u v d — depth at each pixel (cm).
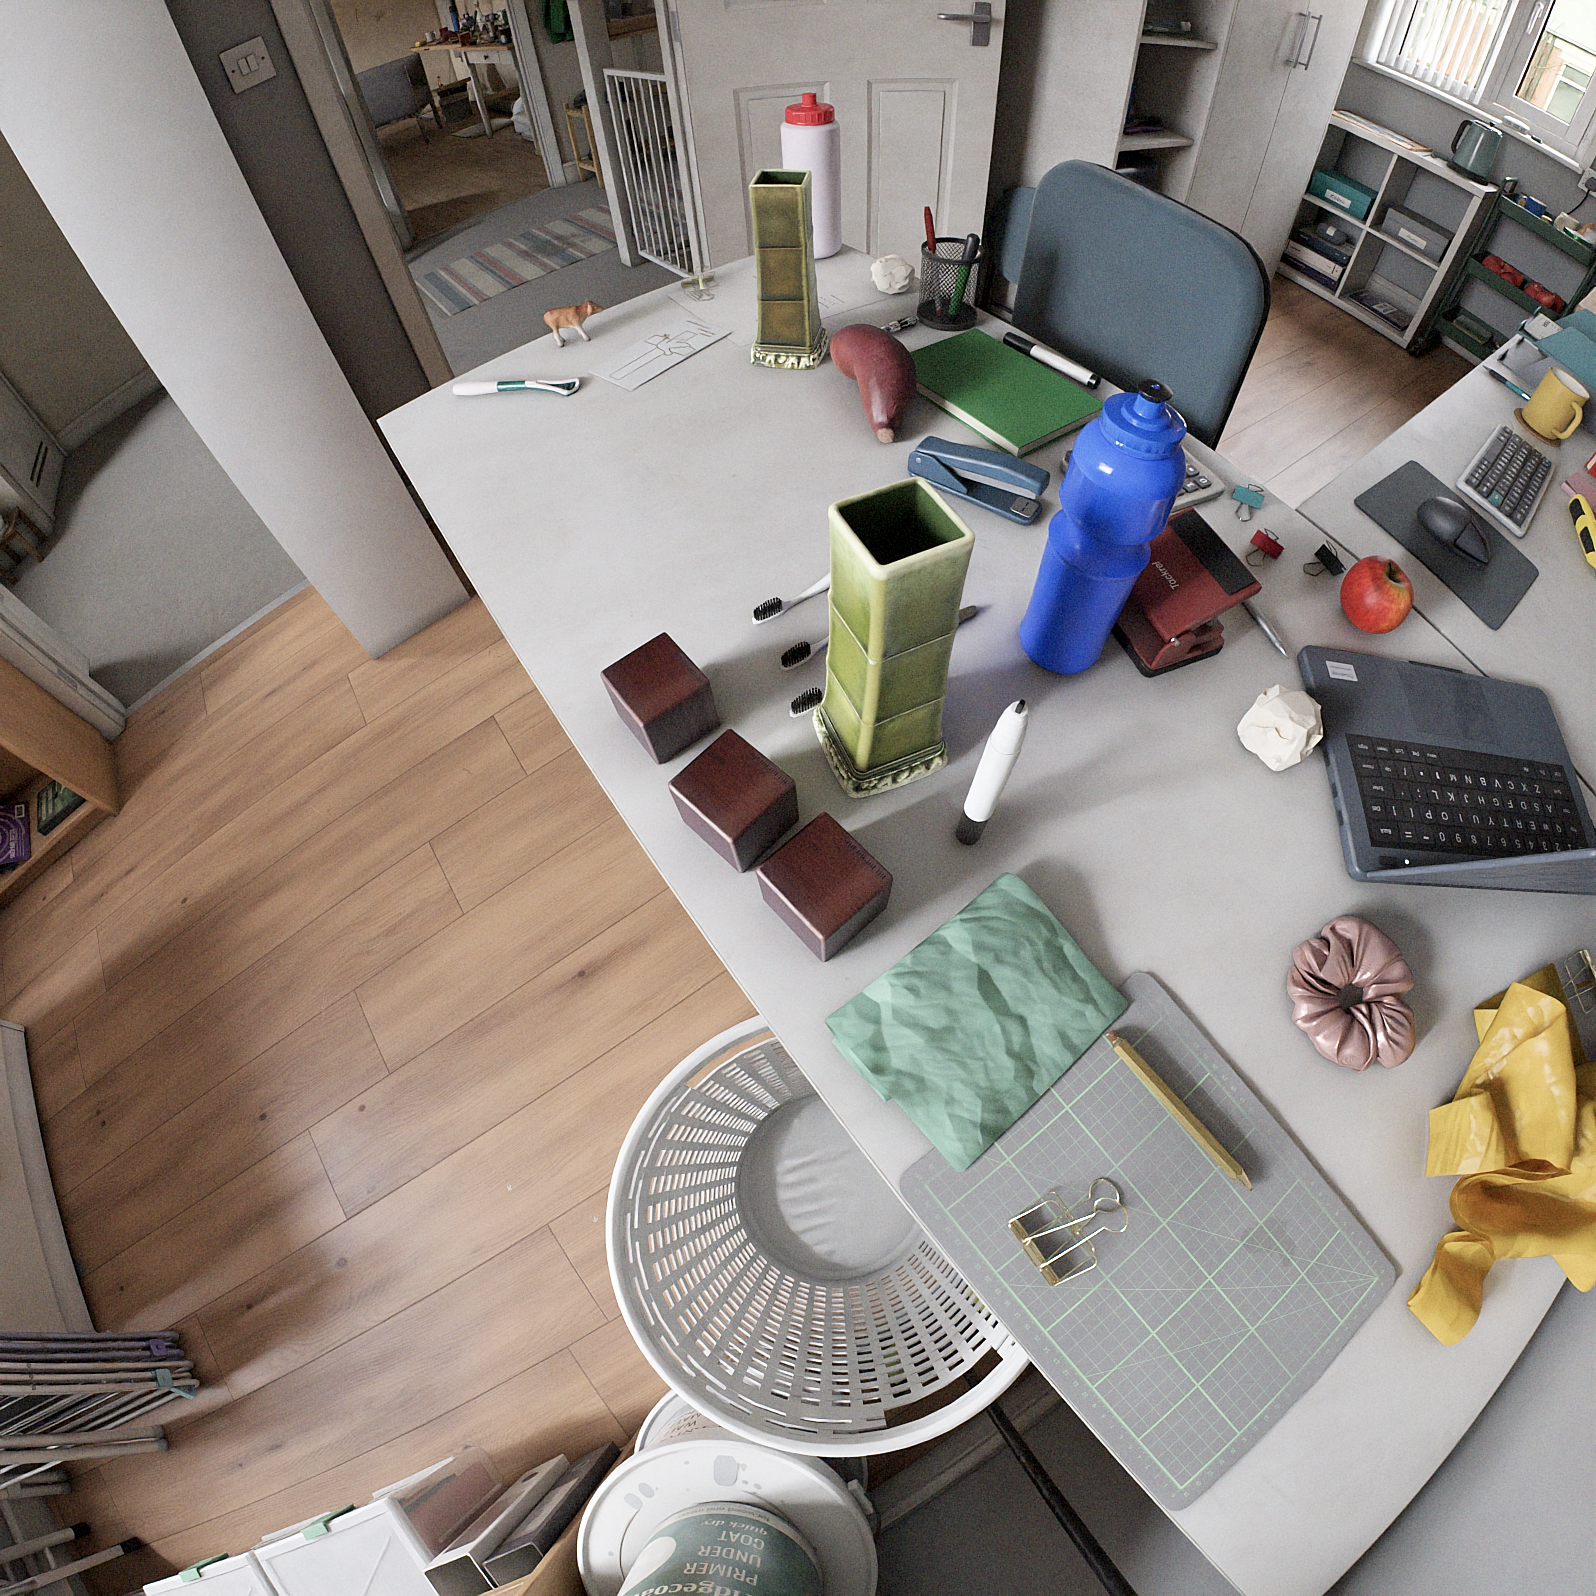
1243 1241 36.4
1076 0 110.7
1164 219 63.6
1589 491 67.5
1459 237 165.4
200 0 59.9
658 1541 44.8
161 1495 73.4
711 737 55.5
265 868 133.9
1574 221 132.8
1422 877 40.4
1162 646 55.6
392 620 153.0
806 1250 99.0
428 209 321.3
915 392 69.2
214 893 131.8
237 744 149.5
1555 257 154.1
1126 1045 42.0
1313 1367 31.8
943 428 71.7
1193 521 53.6
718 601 61.7
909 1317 72.6
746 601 61.6
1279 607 59.0
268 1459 80.4
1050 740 53.8
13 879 128.4
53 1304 80.8
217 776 145.7
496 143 386.2
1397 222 184.9
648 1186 62.9
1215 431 76.4
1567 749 50.4
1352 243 224.9
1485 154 140.6
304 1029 118.0
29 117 43.1
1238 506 65.3
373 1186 105.0
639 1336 50.5
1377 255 215.9
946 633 40.4
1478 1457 26.0
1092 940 46.6
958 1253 38.0
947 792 52.3
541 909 127.3
